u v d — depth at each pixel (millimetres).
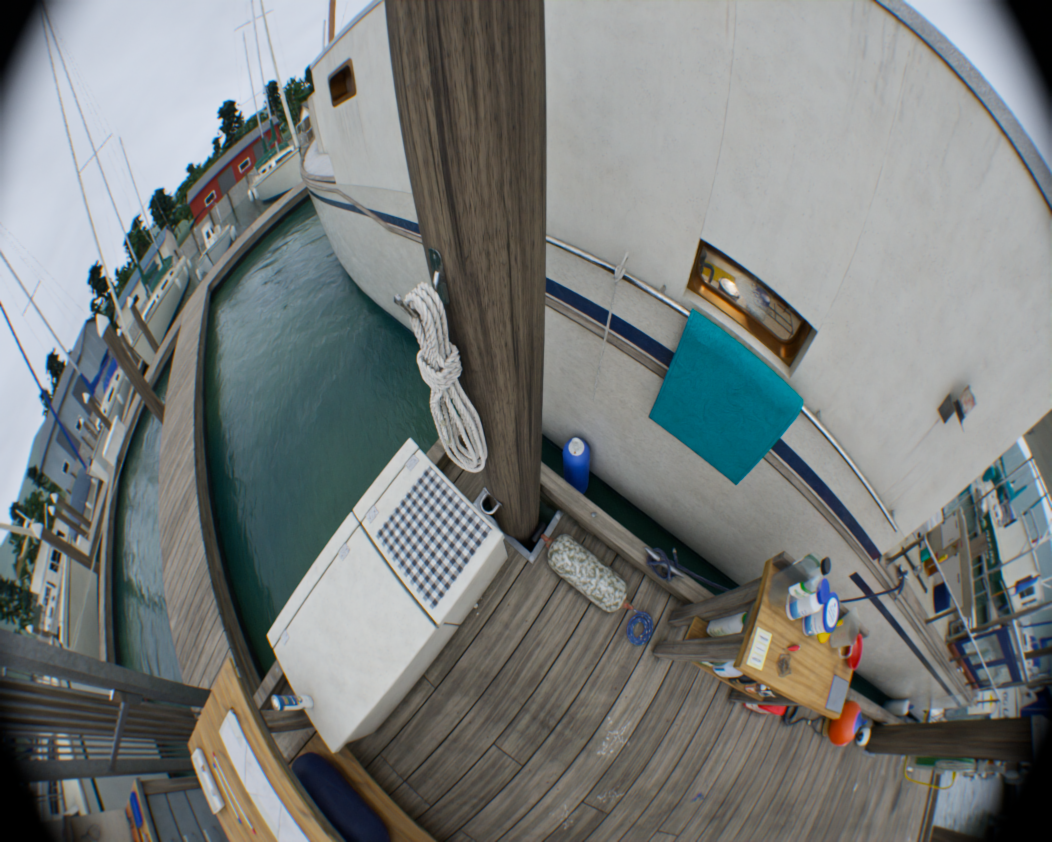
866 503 499
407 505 1156
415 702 1085
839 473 605
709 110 437
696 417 981
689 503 1401
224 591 1316
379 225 1877
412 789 800
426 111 279
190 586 1070
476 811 761
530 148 354
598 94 604
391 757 893
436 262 469
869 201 191
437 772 881
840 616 394
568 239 1030
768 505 984
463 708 1088
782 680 401
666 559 1210
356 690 765
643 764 854
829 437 565
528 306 554
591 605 1335
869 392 405
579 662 1196
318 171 2539
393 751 916
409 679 1019
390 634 899
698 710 954
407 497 1173
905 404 261
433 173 348
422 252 1726
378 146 1320
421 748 950
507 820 734
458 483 1685
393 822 550
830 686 294
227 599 1299
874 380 374
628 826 637
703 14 248
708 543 1461
